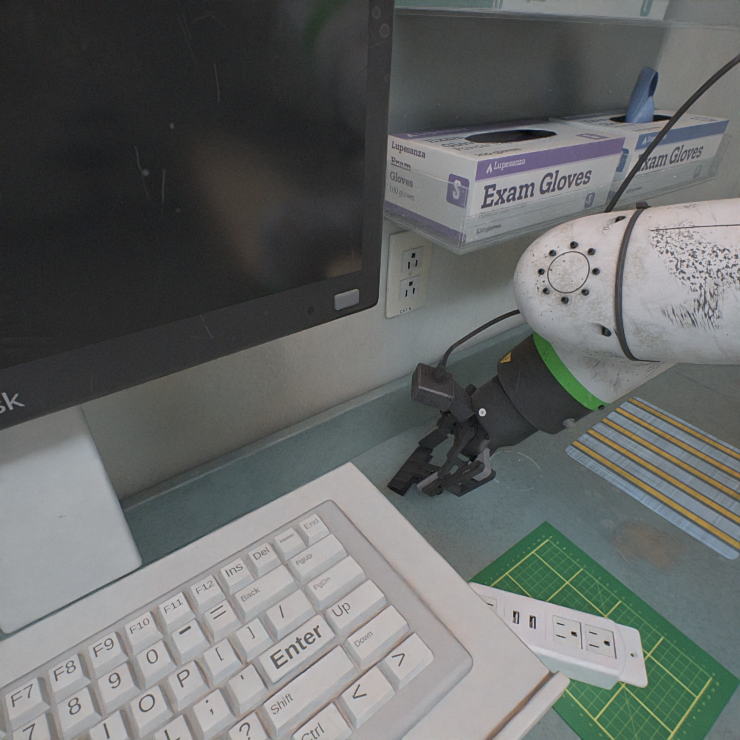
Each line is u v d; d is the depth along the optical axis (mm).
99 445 491
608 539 636
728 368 971
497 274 764
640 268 299
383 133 237
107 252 188
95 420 476
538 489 700
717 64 857
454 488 550
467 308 760
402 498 678
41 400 201
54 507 269
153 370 225
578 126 614
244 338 247
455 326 764
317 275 255
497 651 295
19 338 184
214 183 200
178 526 584
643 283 298
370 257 271
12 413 196
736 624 551
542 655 476
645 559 614
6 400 192
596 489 704
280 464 641
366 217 256
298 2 186
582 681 493
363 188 246
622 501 688
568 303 333
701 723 469
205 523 610
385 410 725
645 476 726
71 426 252
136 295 203
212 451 586
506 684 280
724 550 627
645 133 568
